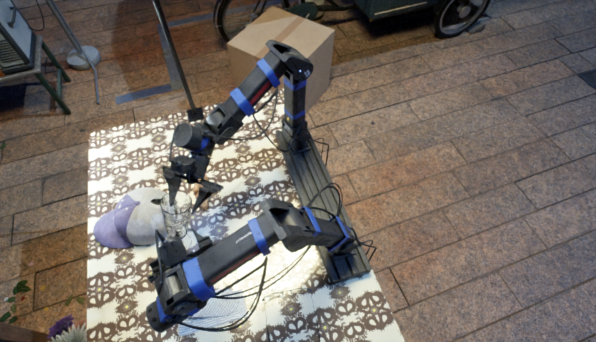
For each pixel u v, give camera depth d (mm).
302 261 1041
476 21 3003
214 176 1212
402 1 2669
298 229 652
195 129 847
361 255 1009
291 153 1214
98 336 930
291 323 945
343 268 988
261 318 952
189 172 831
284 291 992
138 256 1053
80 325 1262
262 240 621
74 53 2851
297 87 953
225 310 957
